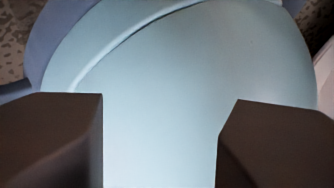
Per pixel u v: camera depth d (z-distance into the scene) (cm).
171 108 16.9
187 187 17.3
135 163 17.3
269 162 9.7
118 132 17.2
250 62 17.3
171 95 16.9
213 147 17.0
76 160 10.3
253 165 9.5
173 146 17.0
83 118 11.2
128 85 17.1
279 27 18.3
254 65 17.3
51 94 12.6
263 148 10.2
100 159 12.9
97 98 12.4
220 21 17.4
